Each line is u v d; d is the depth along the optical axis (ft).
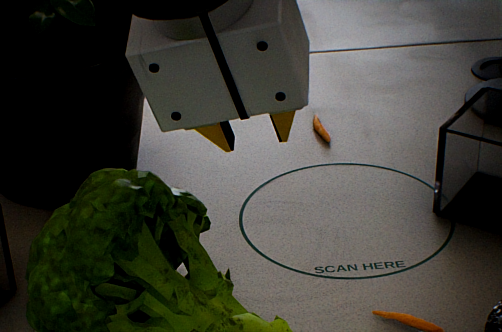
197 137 3.229
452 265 2.646
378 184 2.960
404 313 2.510
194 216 2.277
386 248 2.720
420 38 3.678
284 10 2.087
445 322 2.475
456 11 3.836
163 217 2.203
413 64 3.525
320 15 3.880
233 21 2.066
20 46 2.844
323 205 2.893
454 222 2.790
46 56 2.845
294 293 2.596
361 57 3.590
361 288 2.595
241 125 3.271
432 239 2.738
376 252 2.709
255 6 2.085
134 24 2.173
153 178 2.165
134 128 2.935
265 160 3.098
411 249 2.710
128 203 2.095
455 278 2.604
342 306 2.545
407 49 3.616
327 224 2.821
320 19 3.853
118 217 2.081
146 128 3.292
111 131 2.845
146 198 2.120
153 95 2.196
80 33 2.729
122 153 2.932
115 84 2.761
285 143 3.168
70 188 2.911
